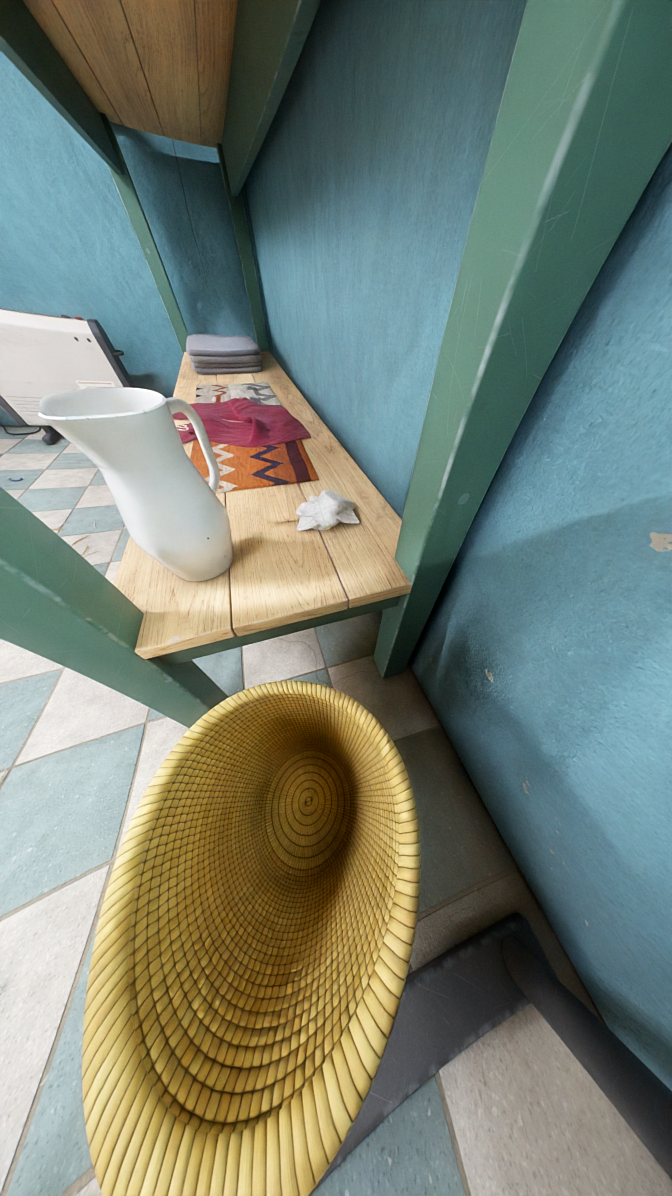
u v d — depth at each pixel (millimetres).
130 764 518
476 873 423
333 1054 177
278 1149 163
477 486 263
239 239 1307
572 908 352
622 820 259
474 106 263
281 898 360
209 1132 171
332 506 421
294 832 443
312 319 761
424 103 309
